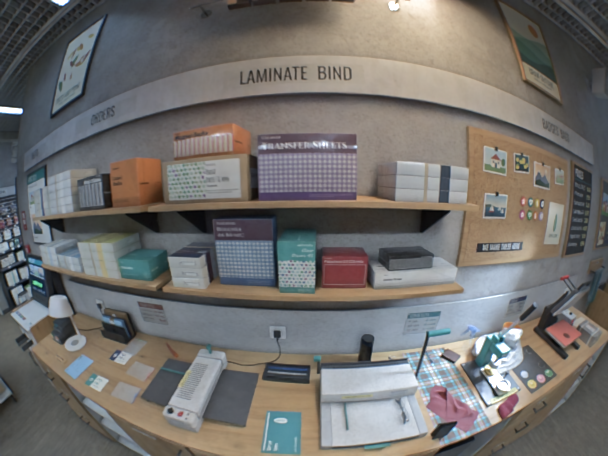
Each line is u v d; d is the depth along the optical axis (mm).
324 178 702
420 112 826
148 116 877
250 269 844
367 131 865
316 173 699
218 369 906
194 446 543
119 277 849
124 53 779
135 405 655
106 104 834
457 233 946
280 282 798
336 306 1065
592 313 918
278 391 880
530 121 731
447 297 1030
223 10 730
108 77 816
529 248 914
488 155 820
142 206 750
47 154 908
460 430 524
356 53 778
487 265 976
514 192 850
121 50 771
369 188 923
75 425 735
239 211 976
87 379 677
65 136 877
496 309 1023
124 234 974
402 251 842
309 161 691
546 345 746
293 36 770
